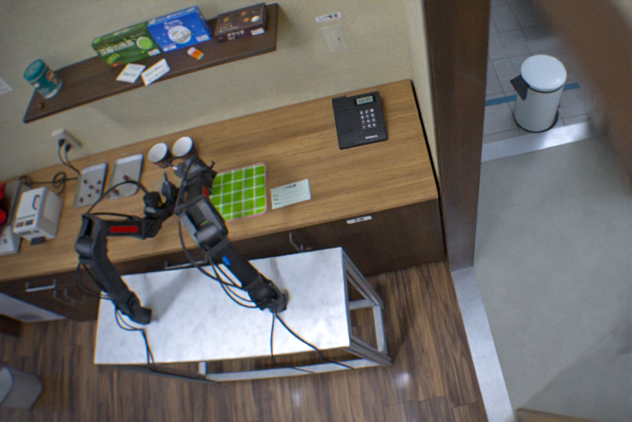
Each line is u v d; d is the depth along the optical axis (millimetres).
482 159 2545
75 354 1909
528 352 1948
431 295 2124
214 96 1591
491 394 1848
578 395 1821
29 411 1690
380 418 1802
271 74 1580
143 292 1288
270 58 1513
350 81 1721
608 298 2068
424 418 1799
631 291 2078
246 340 1210
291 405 1832
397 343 1997
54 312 1752
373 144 1615
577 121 2671
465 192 1428
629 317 2006
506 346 1970
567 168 2491
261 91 1639
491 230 2304
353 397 1857
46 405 1725
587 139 2596
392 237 1748
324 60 1592
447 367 1927
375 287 2154
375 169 1556
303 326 1236
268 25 1260
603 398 1803
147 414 1765
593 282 2119
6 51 1097
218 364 1932
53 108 1133
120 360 1154
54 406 1729
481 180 2472
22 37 1085
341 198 1497
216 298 1282
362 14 1457
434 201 1552
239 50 1206
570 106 2738
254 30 1225
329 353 1973
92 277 1051
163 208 1317
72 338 1959
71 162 1627
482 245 2260
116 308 1133
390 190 1507
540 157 2539
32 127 1407
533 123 2556
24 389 1634
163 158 1543
